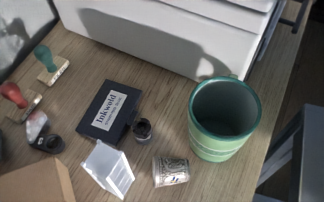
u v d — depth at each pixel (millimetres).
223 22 347
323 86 1421
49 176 354
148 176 407
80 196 394
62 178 366
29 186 348
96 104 454
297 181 434
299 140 477
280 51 519
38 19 540
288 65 503
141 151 426
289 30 545
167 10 375
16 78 499
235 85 363
